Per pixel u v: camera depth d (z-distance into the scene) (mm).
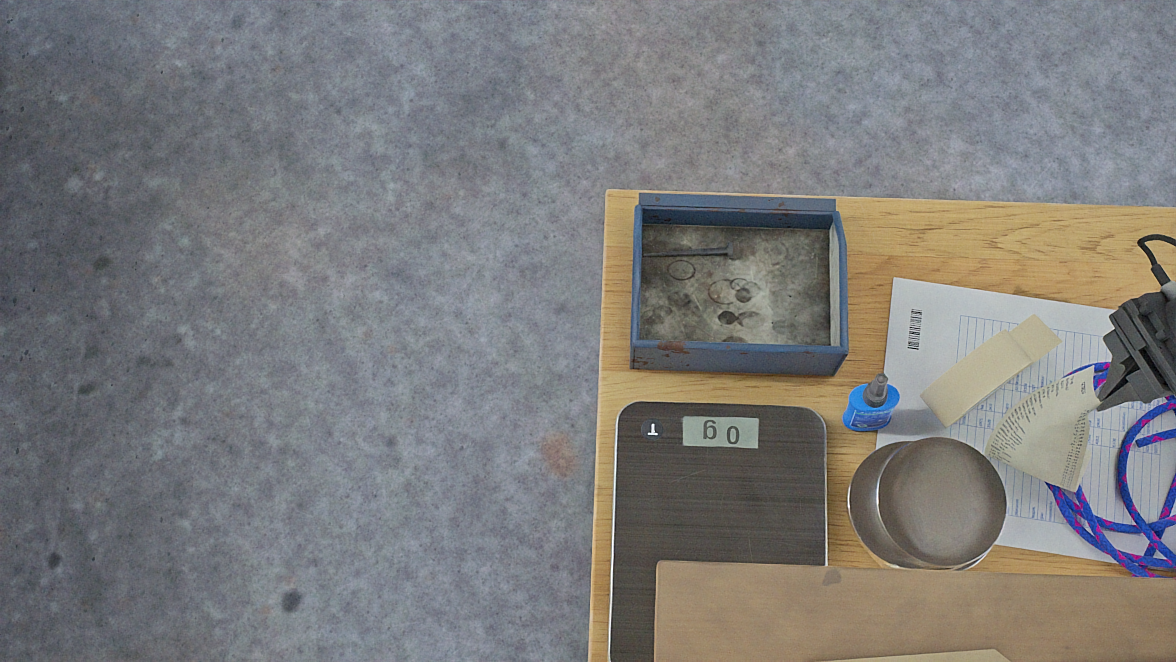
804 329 1160
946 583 650
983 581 650
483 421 2061
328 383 2079
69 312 2112
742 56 2233
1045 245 1186
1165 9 2256
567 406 2067
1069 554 1108
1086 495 1122
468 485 2034
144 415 2065
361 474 2039
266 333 2101
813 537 1096
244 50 2239
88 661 1963
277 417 2064
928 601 648
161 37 2246
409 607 1983
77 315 2111
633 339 1088
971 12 2255
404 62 2232
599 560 1110
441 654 1964
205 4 2263
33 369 2086
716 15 2255
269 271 2130
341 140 2193
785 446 1118
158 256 2138
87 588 1992
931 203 1197
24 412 2067
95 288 2123
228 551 2007
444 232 2148
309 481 2036
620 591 1085
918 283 1175
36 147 2191
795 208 1155
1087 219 1192
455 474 2038
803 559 1091
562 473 2038
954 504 1070
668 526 1099
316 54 2237
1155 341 890
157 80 2224
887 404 1078
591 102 2211
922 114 2203
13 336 2101
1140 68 2225
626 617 1079
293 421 2062
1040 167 2176
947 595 649
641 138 2192
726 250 1172
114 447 2051
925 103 2208
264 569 1999
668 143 2190
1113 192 2164
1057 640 642
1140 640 642
